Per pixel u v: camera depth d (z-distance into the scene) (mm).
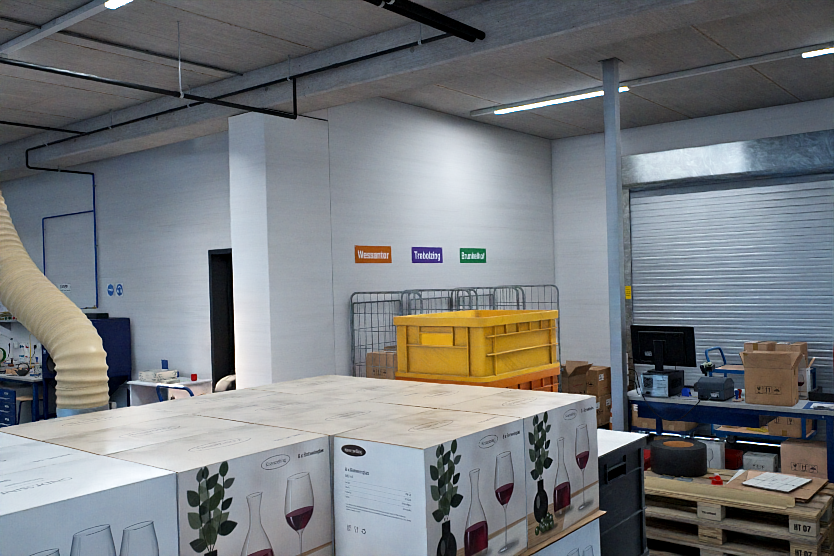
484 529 1276
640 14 4154
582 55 5988
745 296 8219
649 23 4300
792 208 7909
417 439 1221
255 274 6171
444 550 1191
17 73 6045
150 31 5142
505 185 8825
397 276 7299
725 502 4706
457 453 1221
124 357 8424
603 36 4515
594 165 9327
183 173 7944
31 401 8786
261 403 1626
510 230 8889
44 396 8513
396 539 1193
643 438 2029
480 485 1270
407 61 5152
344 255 6744
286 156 6244
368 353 6674
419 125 7608
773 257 8033
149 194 8338
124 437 1301
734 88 7218
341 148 6742
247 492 1143
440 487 1185
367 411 1492
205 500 1085
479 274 8375
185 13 4821
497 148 8709
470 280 8240
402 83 5464
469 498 1245
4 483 1012
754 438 8185
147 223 8373
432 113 7777
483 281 8433
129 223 8595
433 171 7770
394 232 7278
